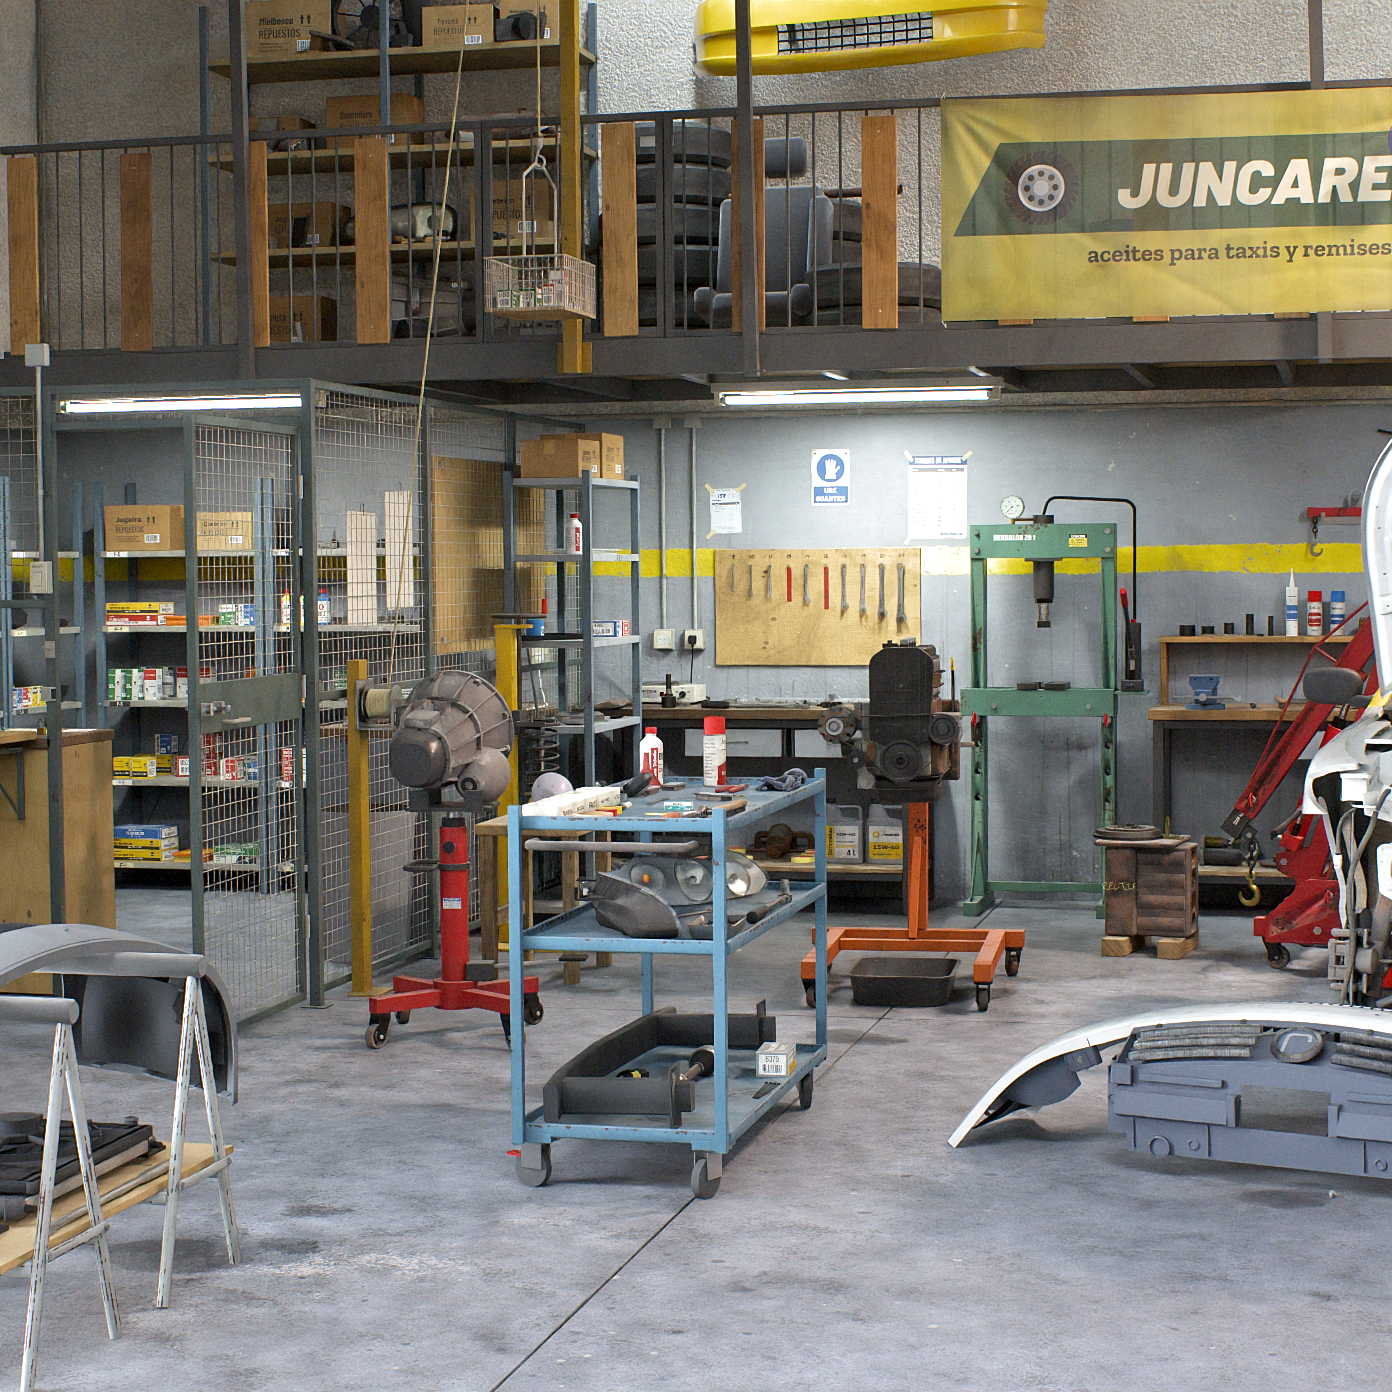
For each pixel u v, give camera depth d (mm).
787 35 12327
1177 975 10016
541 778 10200
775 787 7508
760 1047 7411
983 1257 5994
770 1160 6990
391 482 12900
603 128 10451
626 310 10467
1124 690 11730
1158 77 11937
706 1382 5095
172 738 13119
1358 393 11803
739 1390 5044
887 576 12333
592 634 11141
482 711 8837
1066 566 12151
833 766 12456
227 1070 6313
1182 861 10484
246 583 13107
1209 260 9856
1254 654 11971
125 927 11578
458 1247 6121
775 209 11670
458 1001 8789
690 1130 6561
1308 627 11809
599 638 11446
